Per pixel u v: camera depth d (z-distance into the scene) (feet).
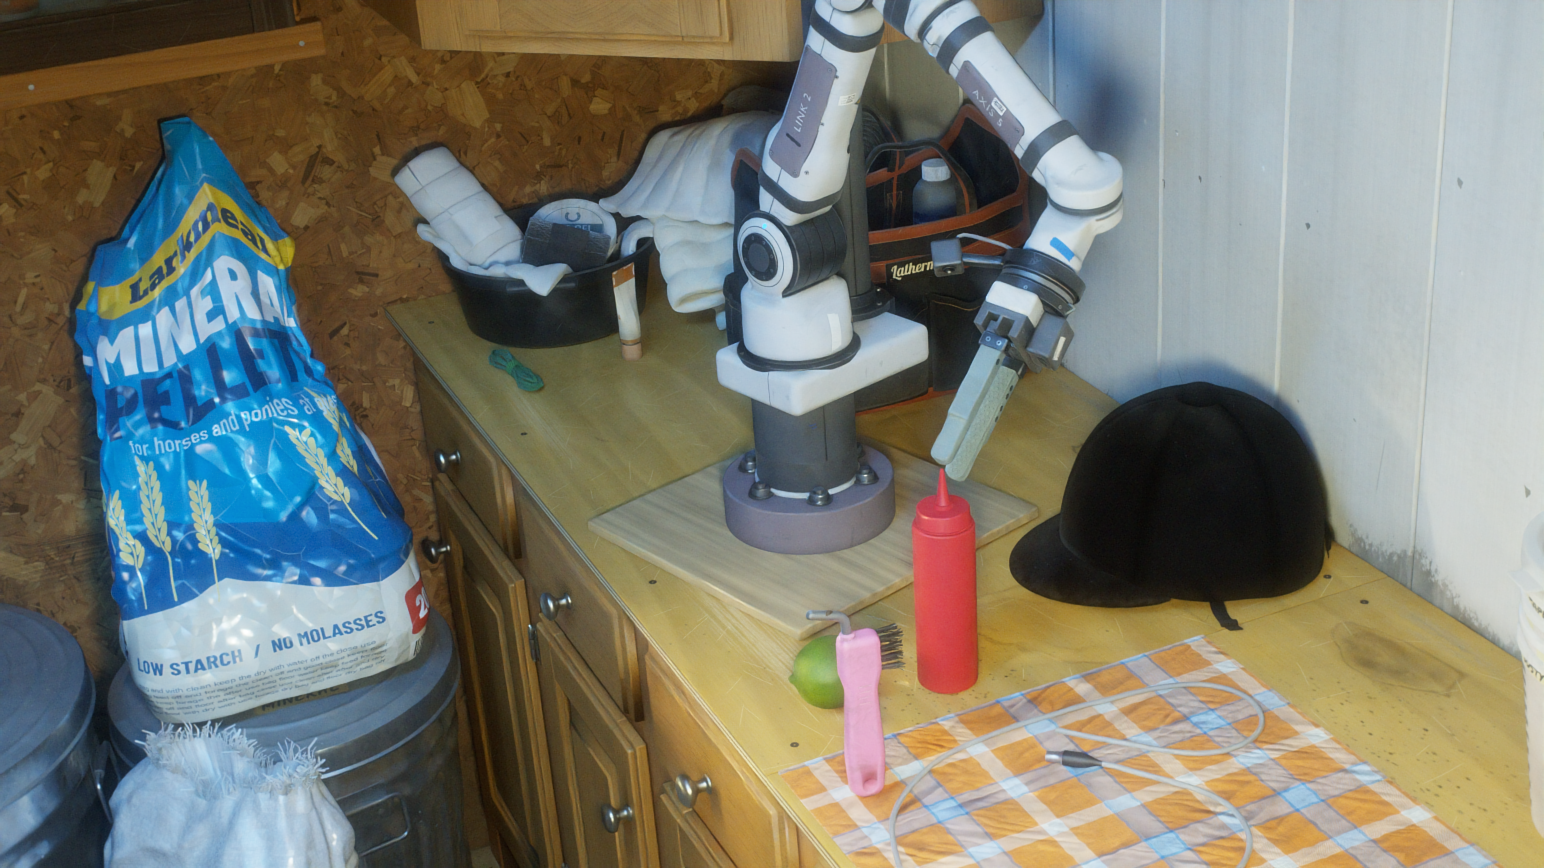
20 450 8.511
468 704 9.820
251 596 7.759
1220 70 6.528
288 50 8.246
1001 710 5.803
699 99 9.191
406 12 7.647
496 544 8.339
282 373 8.097
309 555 7.853
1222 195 6.681
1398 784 5.383
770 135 6.216
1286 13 6.155
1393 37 5.749
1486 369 5.721
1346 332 6.259
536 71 8.828
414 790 8.147
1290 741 5.579
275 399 8.048
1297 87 6.191
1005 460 7.209
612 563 6.735
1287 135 6.304
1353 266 6.152
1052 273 5.357
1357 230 6.095
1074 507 6.329
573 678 7.460
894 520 6.776
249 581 7.779
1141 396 6.340
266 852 7.178
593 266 8.276
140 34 7.937
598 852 7.768
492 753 9.214
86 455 8.634
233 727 7.633
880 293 6.884
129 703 8.120
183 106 8.270
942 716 5.809
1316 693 5.786
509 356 8.263
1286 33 6.178
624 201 8.618
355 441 8.147
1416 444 6.083
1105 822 5.314
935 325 7.557
